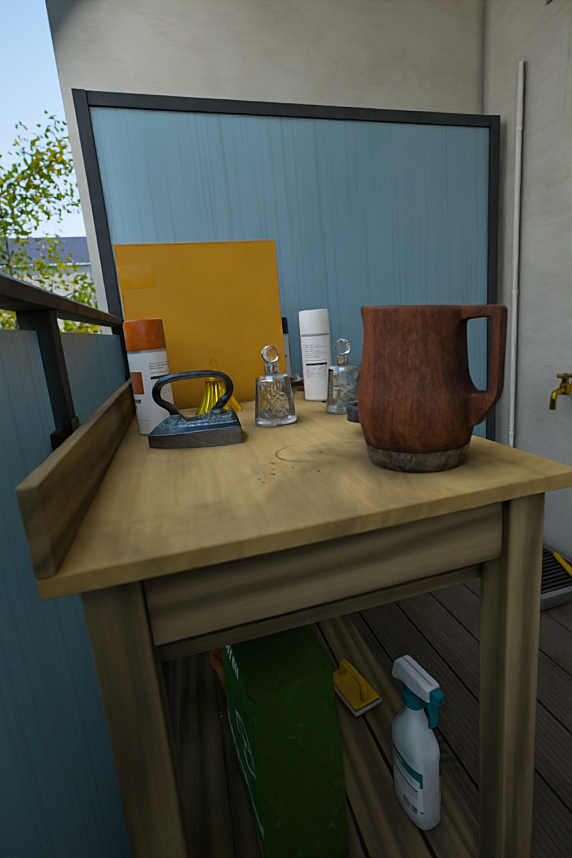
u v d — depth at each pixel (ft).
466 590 5.193
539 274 5.305
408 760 2.087
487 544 1.464
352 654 3.276
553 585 4.933
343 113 4.874
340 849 1.998
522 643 1.551
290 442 1.994
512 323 5.719
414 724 2.075
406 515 1.231
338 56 5.195
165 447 2.061
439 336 1.364
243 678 1.812
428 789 2.063
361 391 1.537
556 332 5.183
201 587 1.201
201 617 1.218
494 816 1.754
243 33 4.870
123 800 1.217
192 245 2.958
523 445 5.941
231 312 3.113
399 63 5.411
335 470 1.563
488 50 5.614
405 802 2.176
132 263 2.875
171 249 2.926
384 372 1.429
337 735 1.878
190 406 3.155
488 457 1.568
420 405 1.376
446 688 3.849
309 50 5.093
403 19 5.329
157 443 2.073
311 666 1.847
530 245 5.376
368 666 3.149
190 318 3.042
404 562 1.380
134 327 2.241
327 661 1.874
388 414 1.426
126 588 1.109
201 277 3.012
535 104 5.050
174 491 1.480
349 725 2.699
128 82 4.649
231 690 2.159
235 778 2.437
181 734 2.731
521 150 5.272
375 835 2.120
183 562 1.071
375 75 5.355
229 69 4.895
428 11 5.395
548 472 1.379
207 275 3.021
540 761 3.178
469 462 1.532
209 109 4.490
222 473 1.630
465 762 3.208
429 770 2.042
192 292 3.014
